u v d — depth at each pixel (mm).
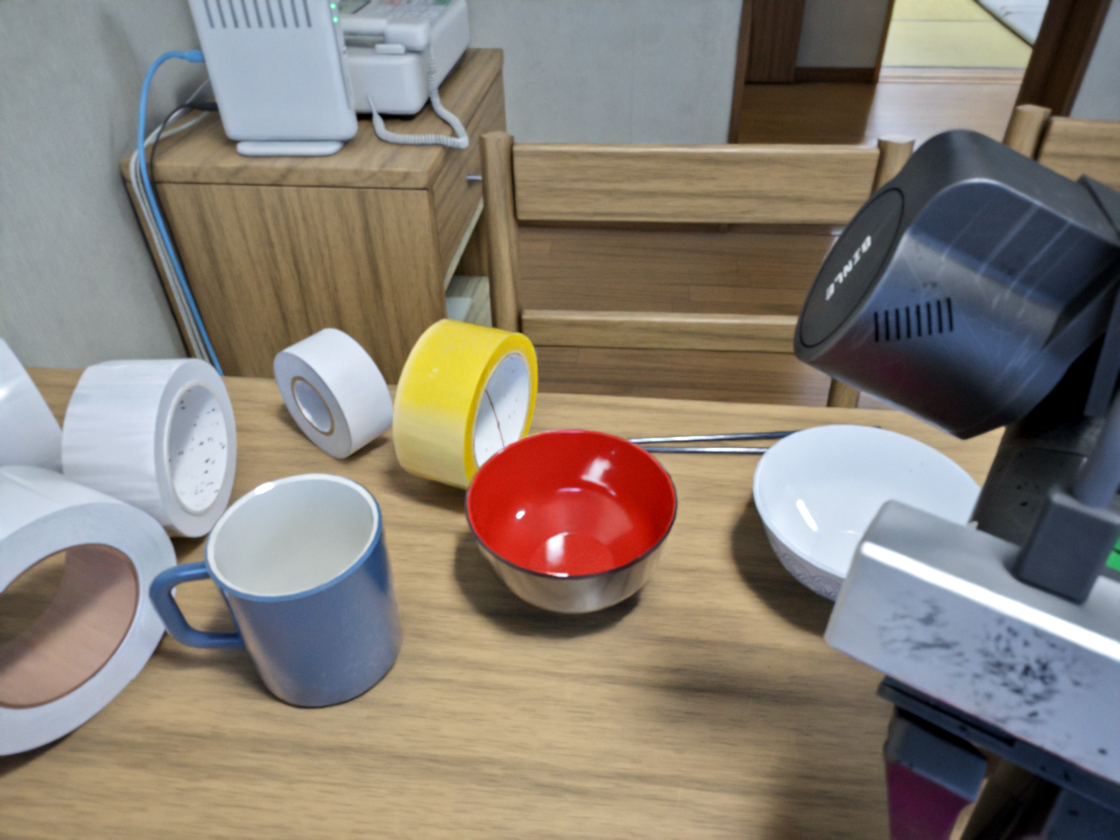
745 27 2007
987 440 561
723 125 2171
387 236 858
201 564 380
